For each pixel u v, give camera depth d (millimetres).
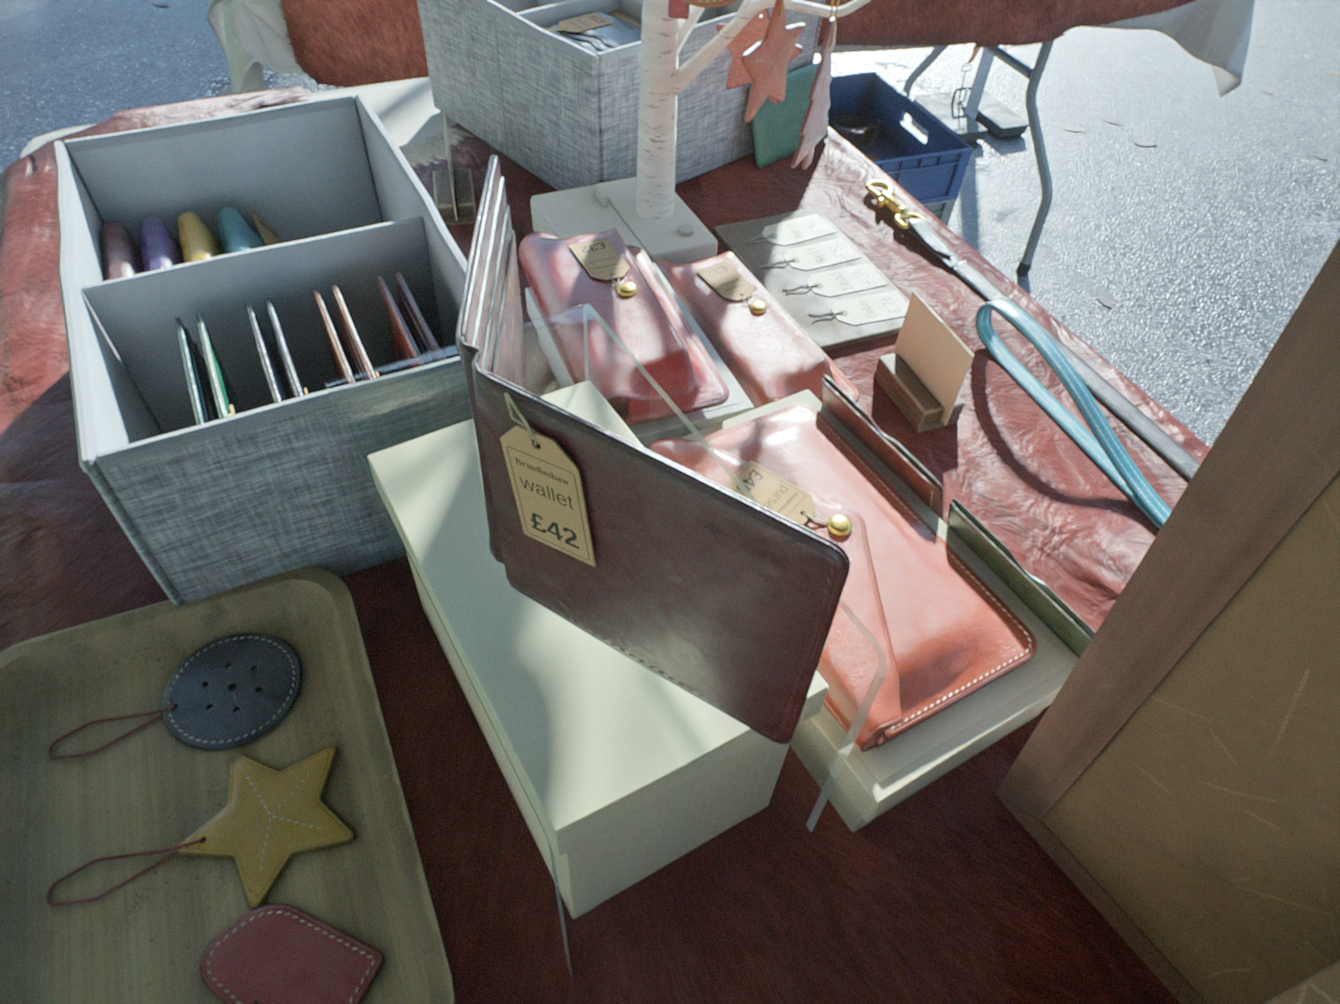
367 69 1153
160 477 370
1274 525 183
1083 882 367
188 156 555
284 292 495
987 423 573
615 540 228
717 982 344
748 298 586
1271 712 215
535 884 366
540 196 680
